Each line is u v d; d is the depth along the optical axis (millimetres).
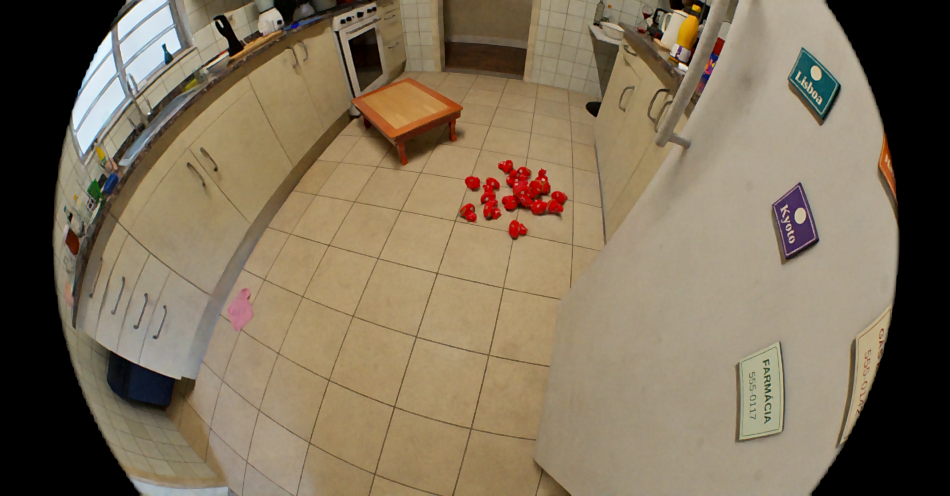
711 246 256
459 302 1096
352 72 1551
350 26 1320
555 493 657
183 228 692
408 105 1517
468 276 1163
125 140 425
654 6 1298
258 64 846
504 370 942
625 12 1450
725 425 142
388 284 1132
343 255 1206
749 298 174
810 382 63
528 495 660
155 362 481
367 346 975
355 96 1707
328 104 1489
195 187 725
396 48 2045
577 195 1448
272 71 952
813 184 97
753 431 101
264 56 858
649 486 196
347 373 906
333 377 891
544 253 1234
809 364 73
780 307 128
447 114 1455
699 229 287
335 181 1490
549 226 1322
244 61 738
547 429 685
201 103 627
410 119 1420
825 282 78
